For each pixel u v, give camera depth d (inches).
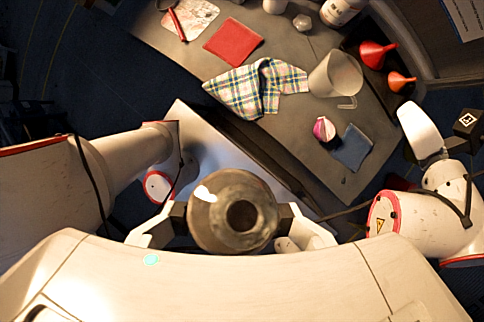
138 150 9.13
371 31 13.99
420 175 54.90
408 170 54.42
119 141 7.65
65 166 3.03
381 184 56.89
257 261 2.11
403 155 52.45
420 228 3.48
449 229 2.83
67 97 48.11
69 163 3.33
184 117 23.03
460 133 4.04
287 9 14.41
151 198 17.87
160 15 14.69
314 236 2.89
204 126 23.39
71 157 3.61
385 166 54.39
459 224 2.64
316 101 18.01
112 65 45.20
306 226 3.21
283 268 1.97
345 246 2.28
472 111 3.29
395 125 18.06
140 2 13.62
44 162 2.14
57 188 2.56
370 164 20.09
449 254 2.76
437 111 44.08
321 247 2.62
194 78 47.80
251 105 17.85
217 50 16.37
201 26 15.44
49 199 2.23
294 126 19.06
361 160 19.79
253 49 16.26
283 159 55.09
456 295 60.39
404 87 15.98
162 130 14.59
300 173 56.40
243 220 2.40
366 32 14.18
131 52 44.07
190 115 22.93
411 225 3.69
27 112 30.55
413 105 6.00
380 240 2.24
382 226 5.06
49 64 41.19
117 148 7.08
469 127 3.44
